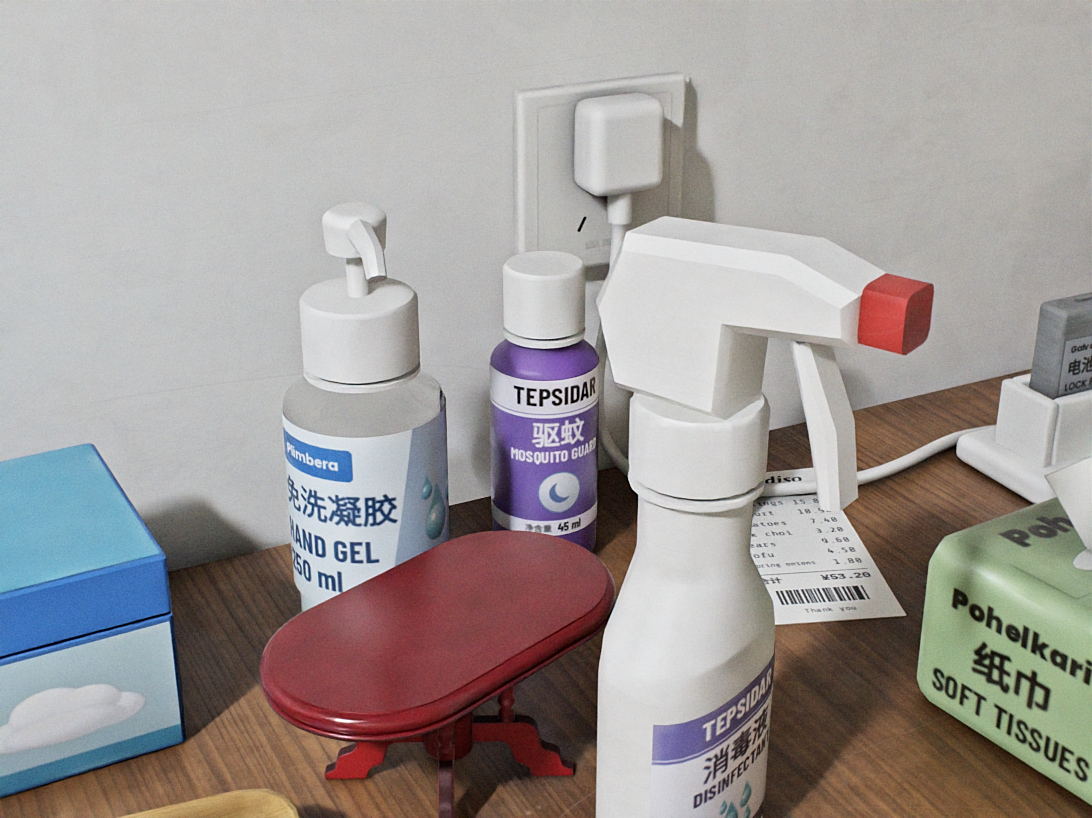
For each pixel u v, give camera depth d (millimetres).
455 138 666
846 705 575
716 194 738
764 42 719
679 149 709
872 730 561
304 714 465
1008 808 521
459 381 711
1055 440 715
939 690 563
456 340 703
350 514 581
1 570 515
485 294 701
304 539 596
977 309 844
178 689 545
